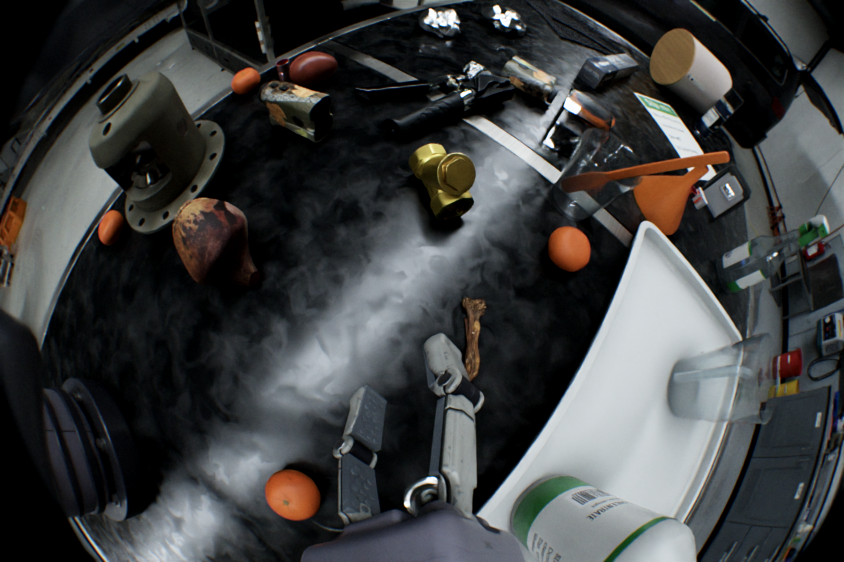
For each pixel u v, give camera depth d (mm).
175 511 125
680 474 233
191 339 215
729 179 371
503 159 364
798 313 1399
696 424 265
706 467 220
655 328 308
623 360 284
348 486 73
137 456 133
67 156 876
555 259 295
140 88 120
